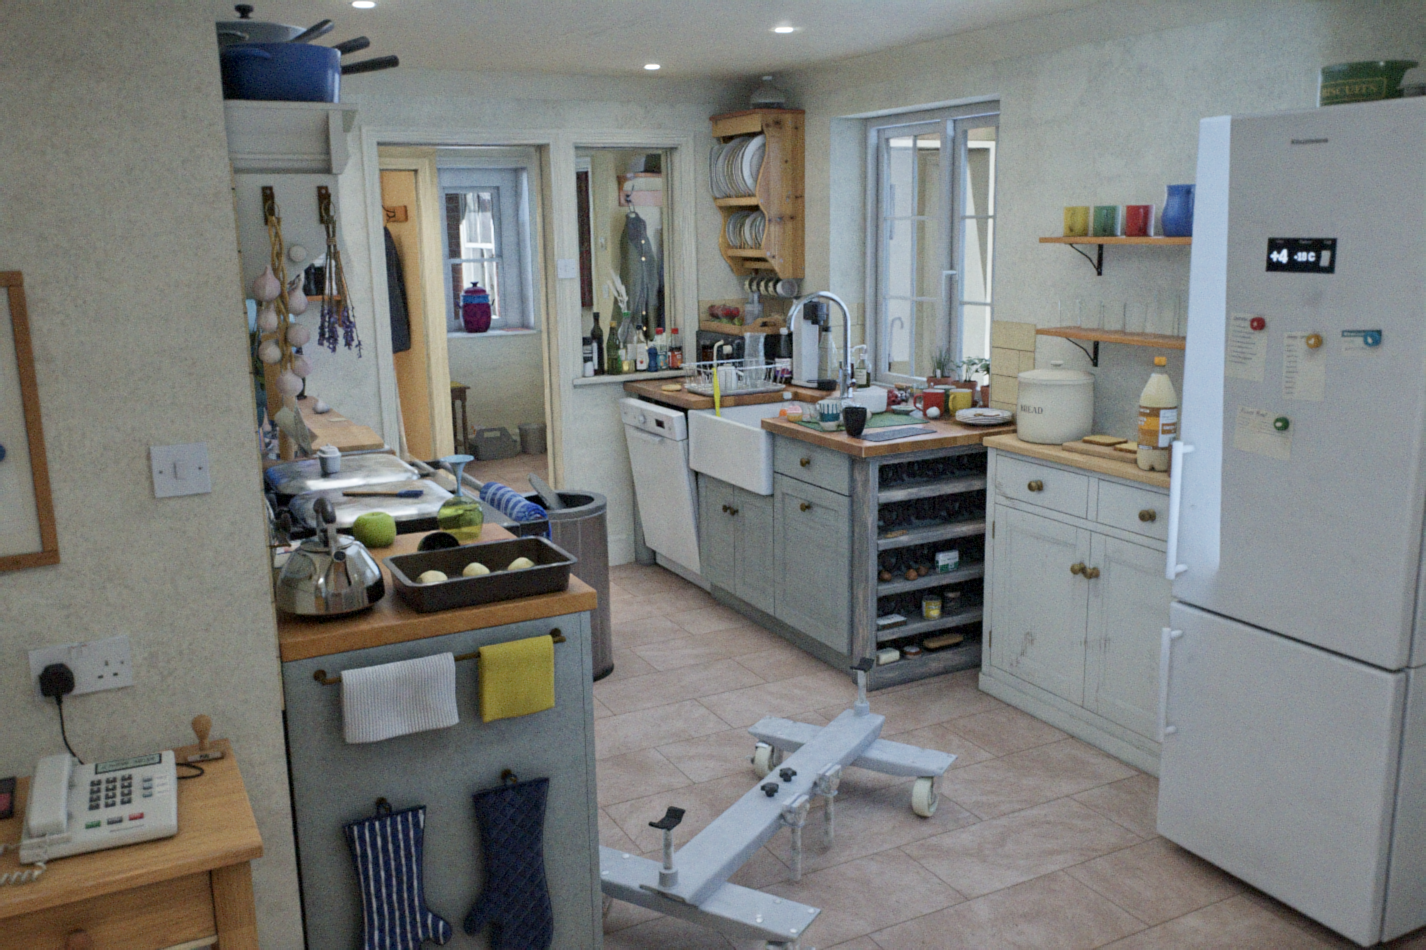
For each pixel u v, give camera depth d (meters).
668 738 3.956
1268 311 2.734
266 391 2.411
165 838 1.763
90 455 1.955
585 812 2.514
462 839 2.397
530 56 4.761
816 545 4.475
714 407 5.225
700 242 5.886
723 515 5.120
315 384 5.178
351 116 2.069
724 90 5.778
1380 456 2.534
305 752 2.224
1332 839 2.737
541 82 5.366
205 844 1.744
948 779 3.631
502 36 4.237
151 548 2.021
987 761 3.746
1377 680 2.596
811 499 4.469
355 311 5.202
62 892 1.634
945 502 4.417
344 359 5.215
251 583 2.104
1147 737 3.645
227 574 2.083
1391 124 2.436
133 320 1.950
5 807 1.837
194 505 2.040
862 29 4.234
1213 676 2.984
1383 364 2.506
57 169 1.866
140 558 2.016
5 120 1.824
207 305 1.996
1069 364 4.207
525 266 8.932
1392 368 2.490
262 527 2.096
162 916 1.730
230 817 1.822
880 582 4.297
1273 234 2.701
